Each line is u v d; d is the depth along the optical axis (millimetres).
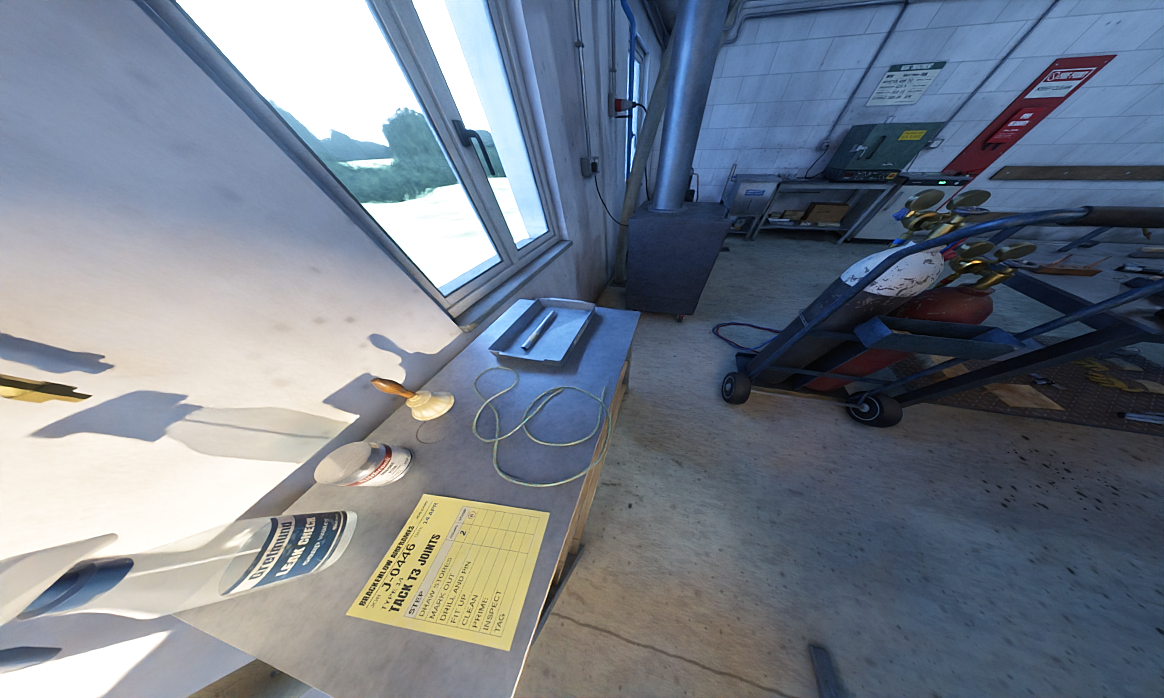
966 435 1110
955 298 710
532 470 402
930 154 2555
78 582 174
